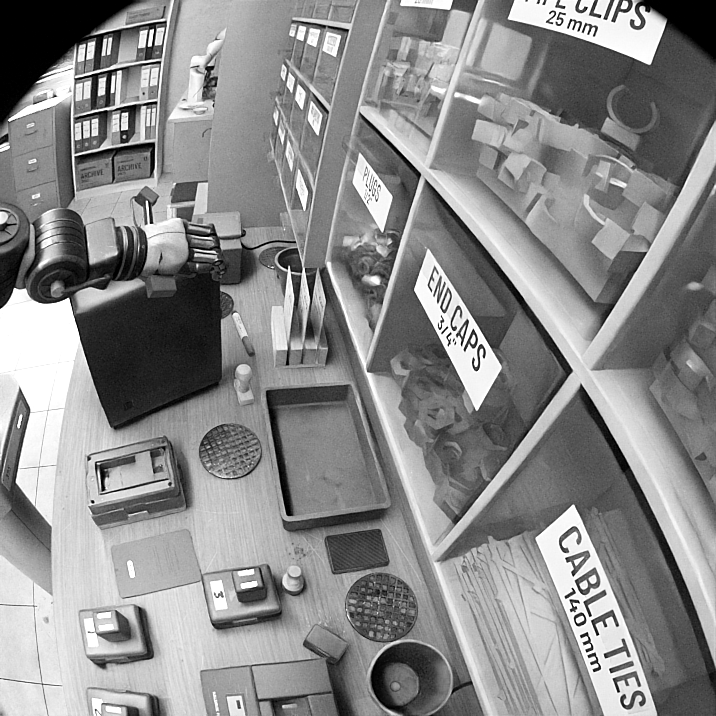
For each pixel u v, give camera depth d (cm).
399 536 70.1
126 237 35.8
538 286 20.1
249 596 51.7
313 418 79.7
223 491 67.4
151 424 70.9
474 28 18.6
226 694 44.7
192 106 187.6
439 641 60.6
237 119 89.2
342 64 36.4
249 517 65.9
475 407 25.7
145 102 227.7
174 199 189.5
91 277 34.2
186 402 75.5
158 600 53.9
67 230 29.7
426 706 48.1
